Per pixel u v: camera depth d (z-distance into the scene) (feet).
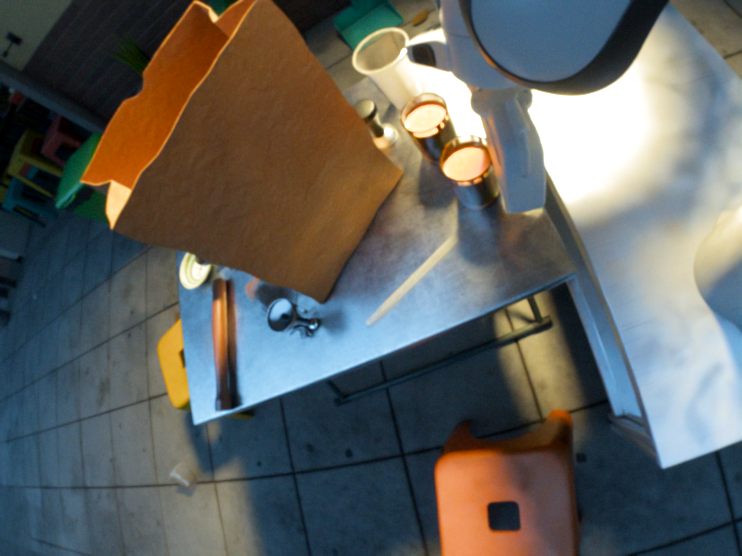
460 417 3.201
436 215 1.809
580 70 0.480
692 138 1.554
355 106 1.854
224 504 4.088
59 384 6.801
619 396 2.276
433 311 1.696
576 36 0.433
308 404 3.922
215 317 2.190
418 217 1.851
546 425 2.399
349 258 1.972
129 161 1.343
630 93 1.756
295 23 5.579
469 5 0.507
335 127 1.425
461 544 1.975
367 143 1.659
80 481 5.689
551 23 0.435
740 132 1.431
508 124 0.959
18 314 9.246
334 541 3.384
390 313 1.789
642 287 1.543
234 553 3.849
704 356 1.342
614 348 2.372
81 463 5.777
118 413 5.481
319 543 3.445
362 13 5.092
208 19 1.290
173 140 0.962
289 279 1.687
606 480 2.526
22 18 3.888
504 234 1.634
